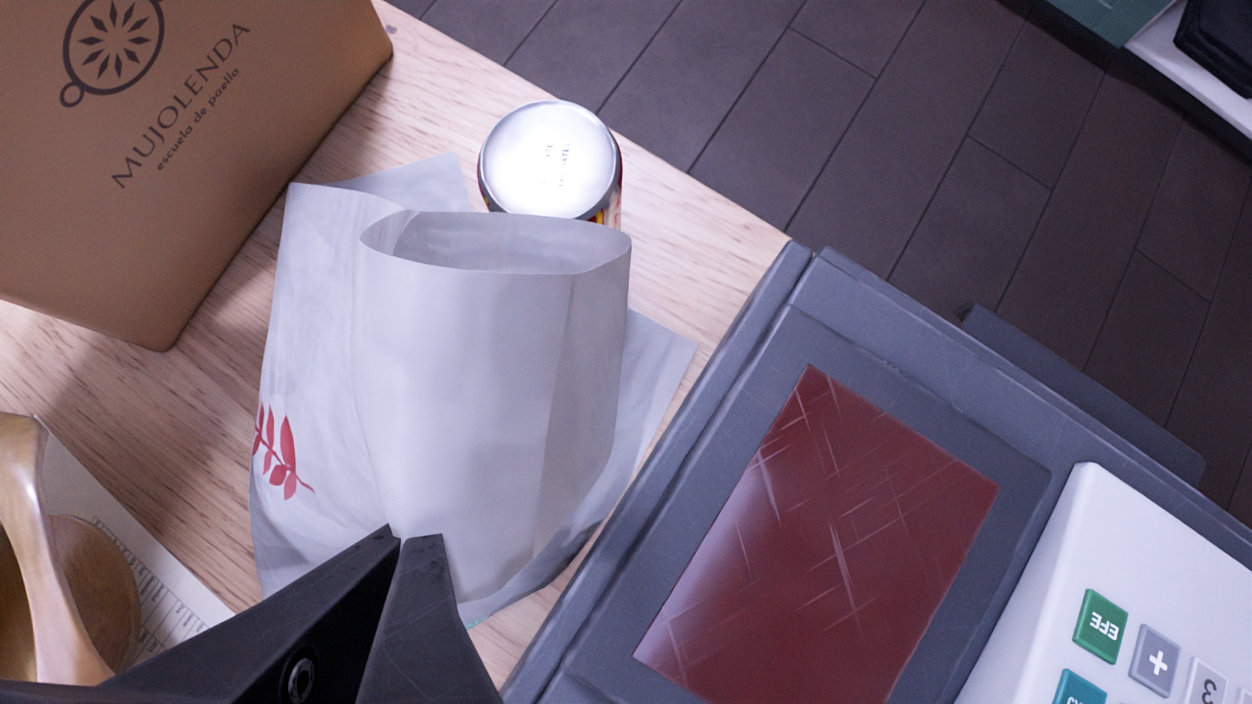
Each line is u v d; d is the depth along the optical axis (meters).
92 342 0.408
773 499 0.288
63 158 0.270
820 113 1.292
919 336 0.321
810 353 0.301
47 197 0.272
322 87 0.407
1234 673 0.270
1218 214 1.298
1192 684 0.261
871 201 1.263
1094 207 1.284
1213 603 0.282
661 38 1.307
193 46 0.302
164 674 0.069
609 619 0.278
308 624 0.082
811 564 0.283
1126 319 1.245
